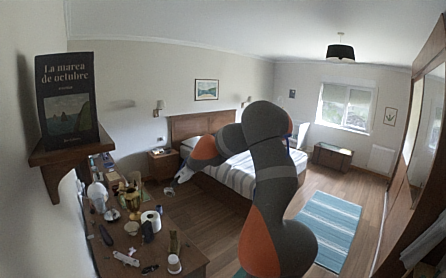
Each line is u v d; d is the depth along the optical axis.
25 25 0.246
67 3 1.022
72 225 0.589
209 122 3.917
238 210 2.446
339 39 2.041
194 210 2.558
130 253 0.777
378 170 3.195
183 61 3.231
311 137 4.613
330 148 3.805
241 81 4.329
